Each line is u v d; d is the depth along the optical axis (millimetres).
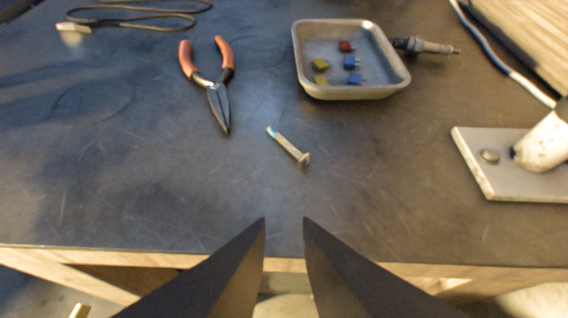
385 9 393
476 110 243
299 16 375
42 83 266
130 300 506
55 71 280
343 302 58
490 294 346
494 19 337
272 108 243
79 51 308
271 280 713
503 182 181
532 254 157
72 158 203
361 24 319
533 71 282
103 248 158
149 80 271
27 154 205
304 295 943
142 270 480
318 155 206
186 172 195
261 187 186
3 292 944
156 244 159
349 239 162
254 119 233
